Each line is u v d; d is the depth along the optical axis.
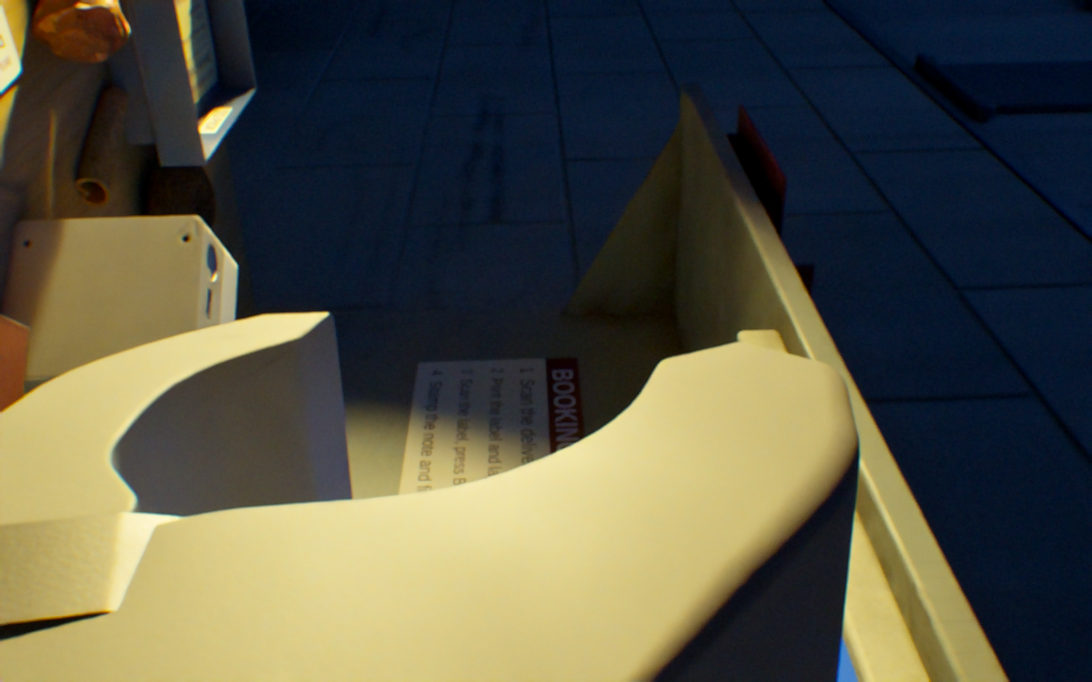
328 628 0.073
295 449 0.142
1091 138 1.645
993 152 1.608
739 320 0.770
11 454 0.098
